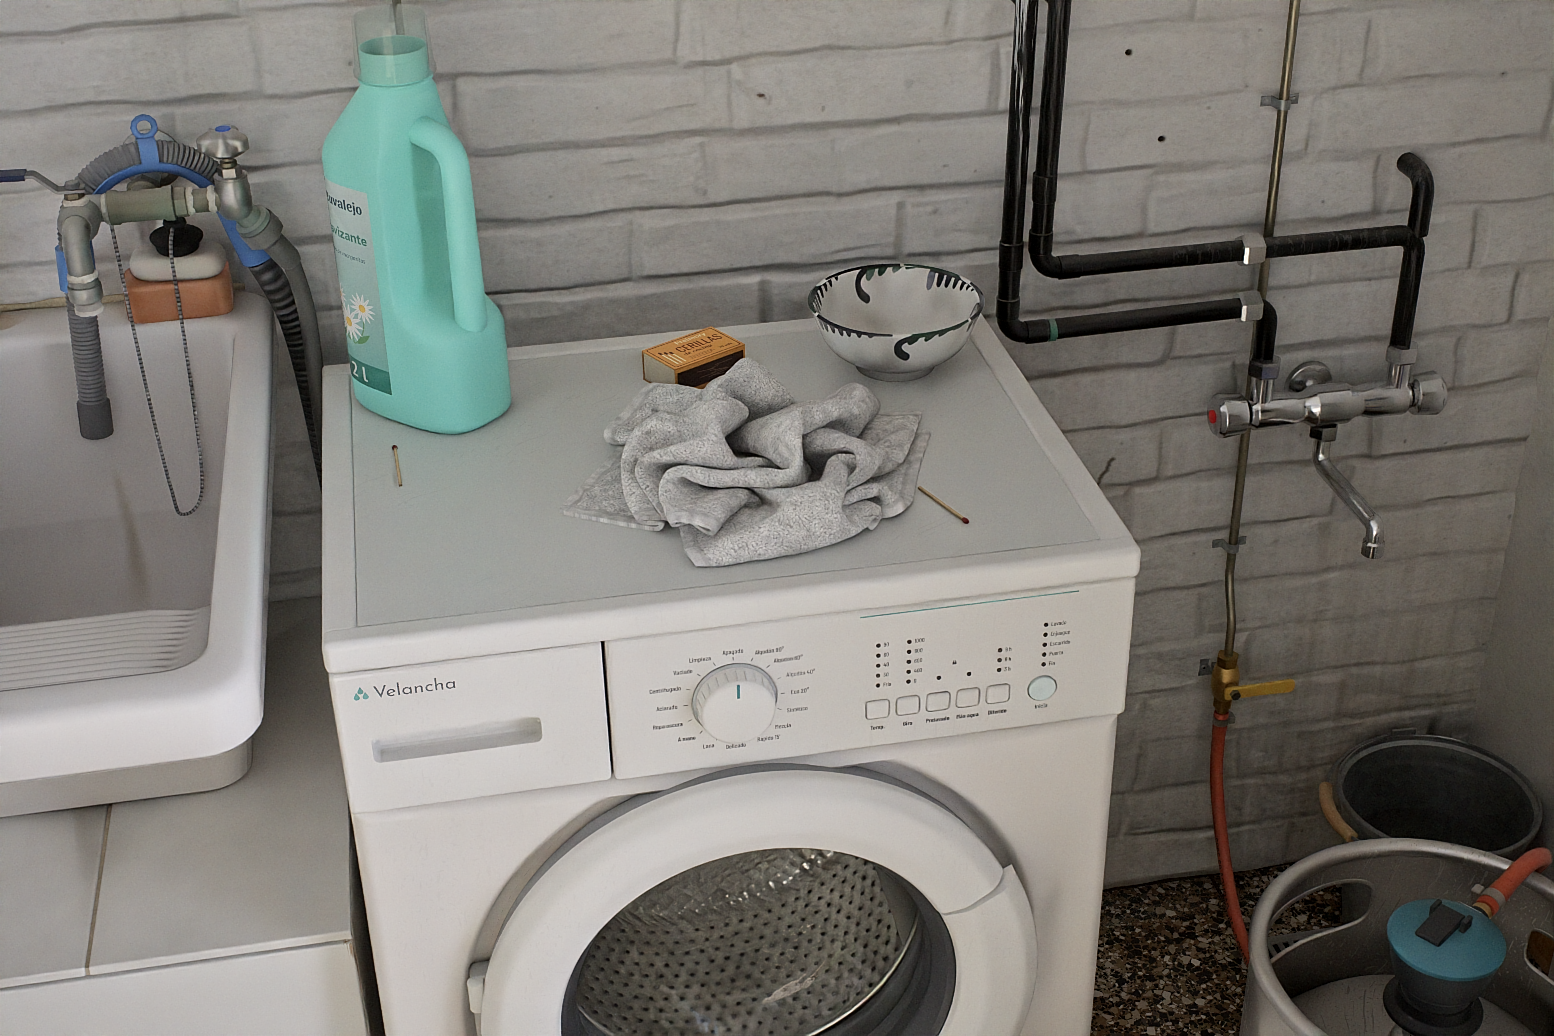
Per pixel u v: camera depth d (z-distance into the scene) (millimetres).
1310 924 2432
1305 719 2415
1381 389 2128
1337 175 2063
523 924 1557
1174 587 2280
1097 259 1997
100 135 1797
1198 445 2192
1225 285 2098
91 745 1317
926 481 1619
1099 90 1963
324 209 1869
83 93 1774
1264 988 1527
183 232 1803
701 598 1471
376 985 1878
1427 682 2422
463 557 1529
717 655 1499
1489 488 2297
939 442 1675
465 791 1516
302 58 1796
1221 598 2302
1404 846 1664
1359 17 1982
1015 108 1899
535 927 1553
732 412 1589
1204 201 2044
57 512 1877
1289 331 2141
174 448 1871
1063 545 1526
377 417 1730
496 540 1550
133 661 1416
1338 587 2327
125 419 1850
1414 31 1995
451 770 1504
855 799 1553
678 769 1545
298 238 1881
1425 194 2029
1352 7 1975
